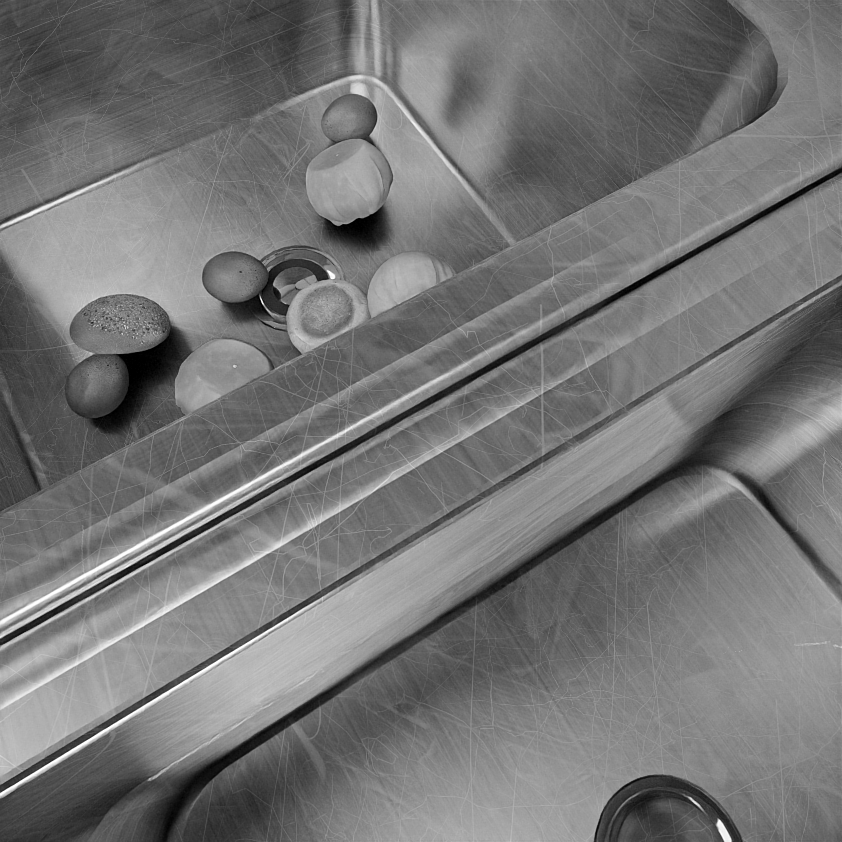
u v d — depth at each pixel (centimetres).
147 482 21.3
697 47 33.4
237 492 21.1
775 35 29.6
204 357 47.5
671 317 23.8
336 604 21.7
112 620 19.5
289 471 21.6
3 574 20.2
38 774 18.4
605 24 38.0
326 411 22.2
